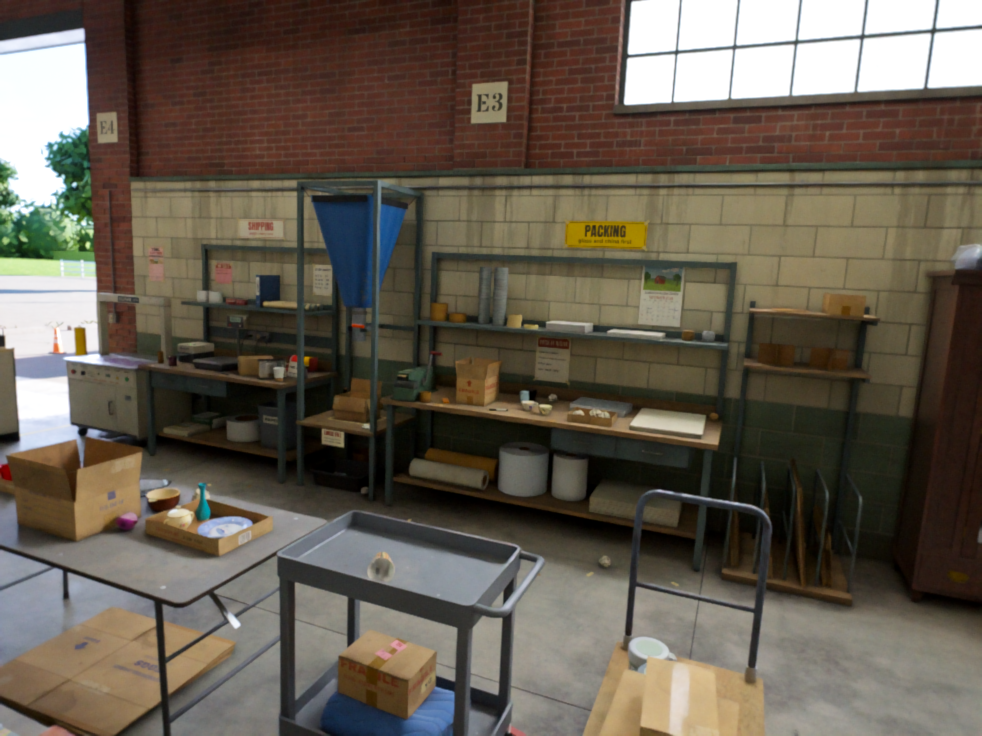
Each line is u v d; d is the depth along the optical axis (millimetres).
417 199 5105
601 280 4683
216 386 5266
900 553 3951
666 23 4532
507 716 2262
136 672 2678
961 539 3514
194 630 3001
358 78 5368
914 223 3890
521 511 4795
